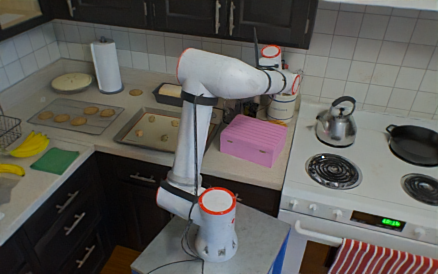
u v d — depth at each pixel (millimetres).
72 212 1583
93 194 1732
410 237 1333
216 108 1896
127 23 1556
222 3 1378
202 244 1119
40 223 1386
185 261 1127
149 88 2083
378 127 1738
